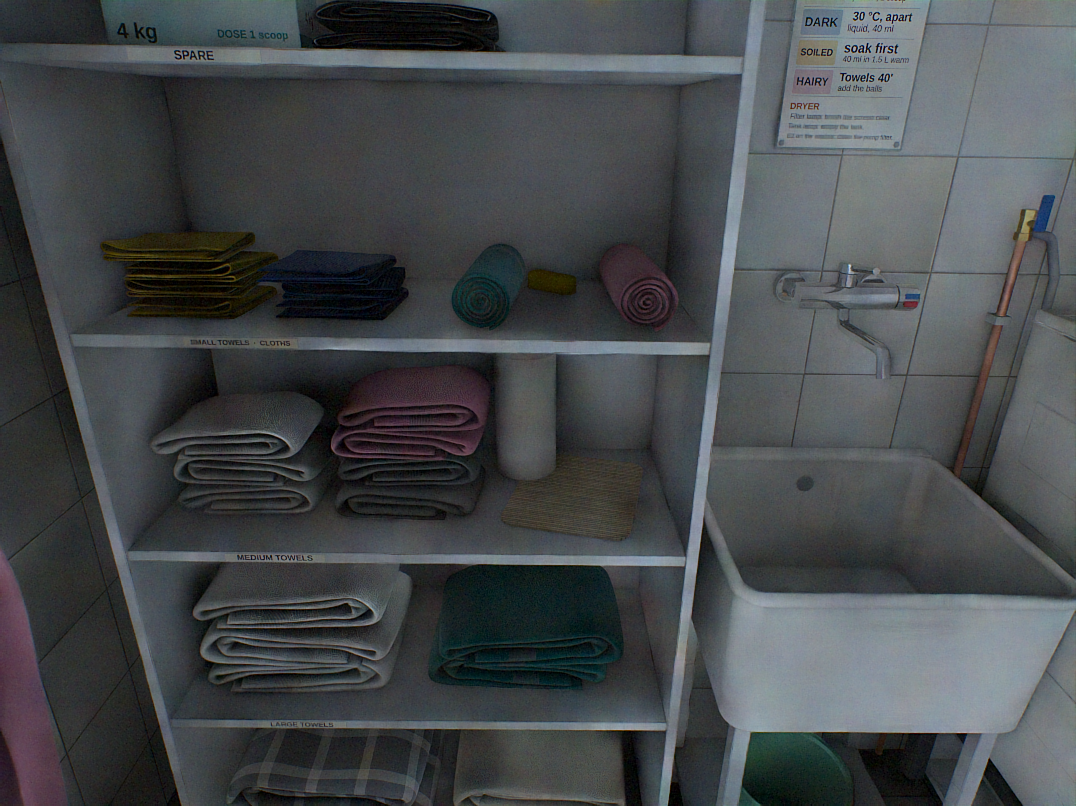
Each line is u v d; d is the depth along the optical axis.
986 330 1.299
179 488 1.185
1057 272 1.222
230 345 0.908
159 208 1.111
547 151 1.160
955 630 0.983
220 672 1.206
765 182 1.193
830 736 1.700
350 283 0.946
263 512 1.128
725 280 0.875
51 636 1.171
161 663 1.135
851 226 1.223
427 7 0.819
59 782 0.444
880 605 0.955
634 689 1.240
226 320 0.970
